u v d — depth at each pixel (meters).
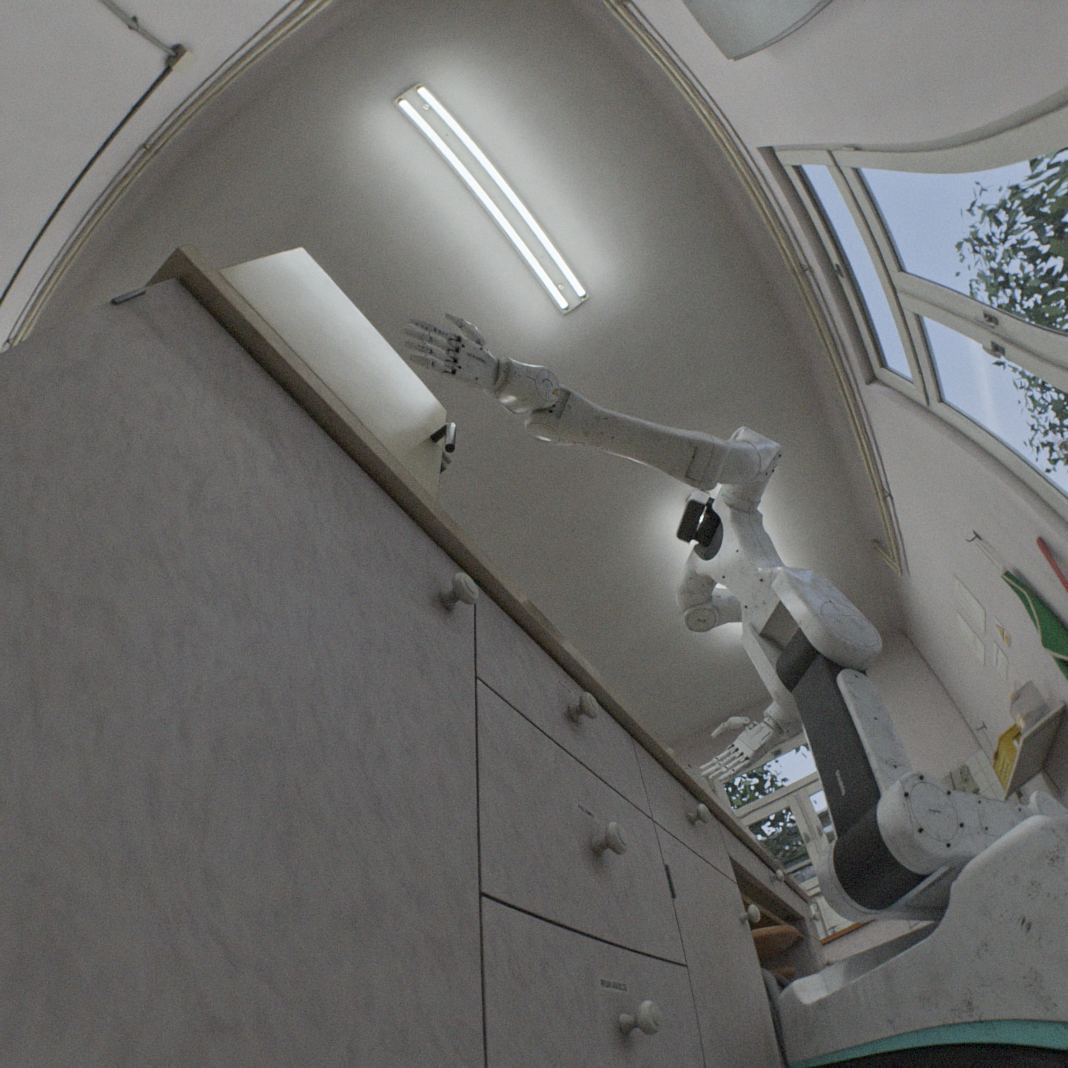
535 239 2.200
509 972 0.319
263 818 0.248
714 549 1.290
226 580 0.315
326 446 0.512
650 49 1.503
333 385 0.671
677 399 2.700
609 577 3.339
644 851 0.624
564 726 0.631
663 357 2.571
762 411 2.748
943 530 2.181
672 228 2.211
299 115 1.821
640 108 1.880
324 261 2.230
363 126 1.890
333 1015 0.205
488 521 3.067
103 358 0.304
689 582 1.382
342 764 0.315
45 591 0.206
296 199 2.054
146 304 0.370
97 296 2.164
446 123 1.884
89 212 1.647
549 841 0.460
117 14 0.918
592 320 2.457
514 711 0.546
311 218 2.112
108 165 1.435
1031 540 1.364
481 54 1.716
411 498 0.582
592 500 3.022
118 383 0.308
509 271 2.313
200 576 0.299
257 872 0.226
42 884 0.137
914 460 2.132
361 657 0.389
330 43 1.609
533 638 0.708
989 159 0.734
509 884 0.379
